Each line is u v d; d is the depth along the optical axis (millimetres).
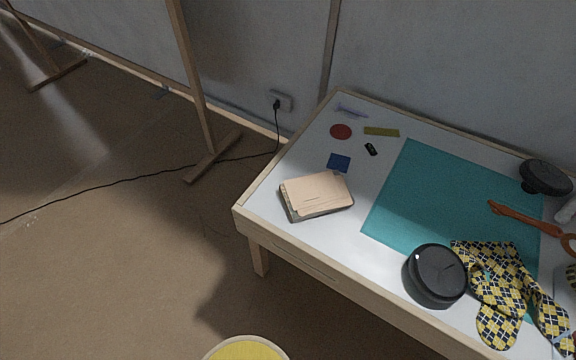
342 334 1034
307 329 1043
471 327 582
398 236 697
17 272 1155
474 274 641
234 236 1255
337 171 788
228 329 1040
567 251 680
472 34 776
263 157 1524
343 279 663
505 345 560
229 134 1580
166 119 1690
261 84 1347
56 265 1173
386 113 962
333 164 830
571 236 702
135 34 1138
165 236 1252
